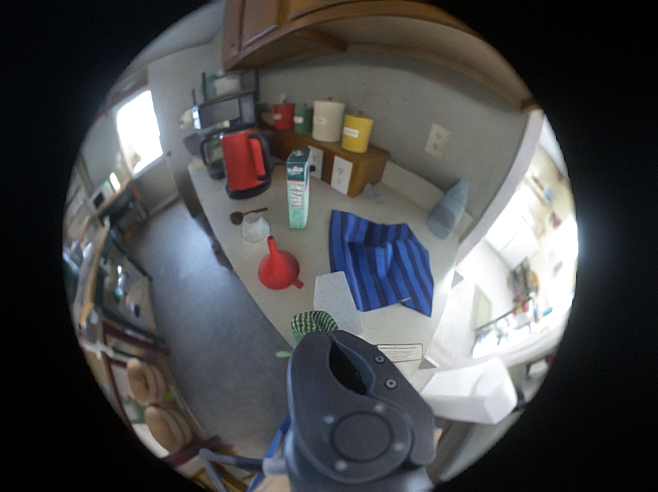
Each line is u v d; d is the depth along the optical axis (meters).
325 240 0.393
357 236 0.403
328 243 0.371
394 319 0.281
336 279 0.209
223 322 1.020
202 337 0.906
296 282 0.317
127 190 0.938
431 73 0.212
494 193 0.280
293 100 0.670
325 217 0.443
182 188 1.323
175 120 0.790
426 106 0.312
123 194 0.878
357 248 0.360
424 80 0.249
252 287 0.304
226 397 0.664
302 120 0.516
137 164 1.024
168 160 0.993
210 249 1.420
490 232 1.739
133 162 0.950
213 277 1.241
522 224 1.065
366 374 0.074
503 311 1.057
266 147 0.359
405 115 0.389
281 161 0.664
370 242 0.394
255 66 0.542
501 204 0.265
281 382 0.818
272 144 0.653
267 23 0.140
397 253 0.362
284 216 0.435
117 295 0.436
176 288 1.102
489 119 0.168
